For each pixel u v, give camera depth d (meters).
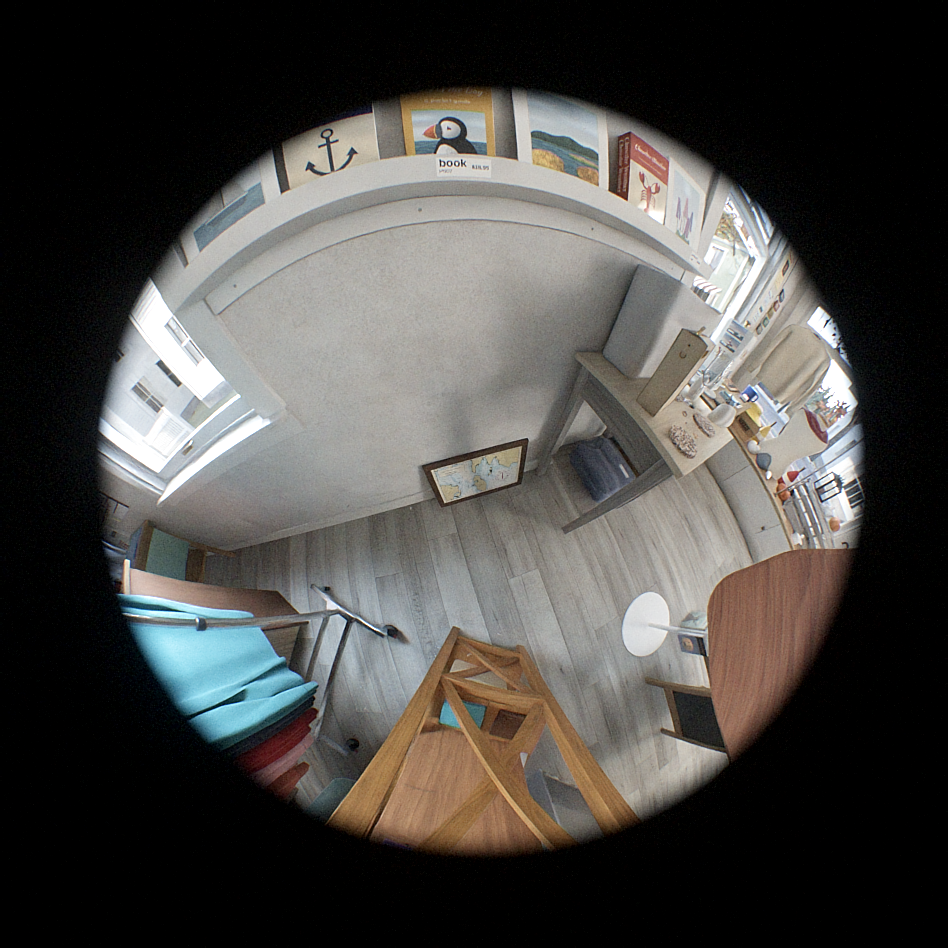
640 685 0.527
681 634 0.430
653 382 0.335
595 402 0.567
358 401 0.466
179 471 0.269
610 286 0.337
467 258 0.256
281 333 0.232
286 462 0.519
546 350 0.508
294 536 0.984
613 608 0.793
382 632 0.662
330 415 0.462
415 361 0.433
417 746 0.184
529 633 0.771
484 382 0.561
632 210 0.110
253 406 0.300
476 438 0.795
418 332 0.371
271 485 0.568
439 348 0.423
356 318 0.290
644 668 0.579
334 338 0.303
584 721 0.474
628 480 0.785
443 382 0.517
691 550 0.888
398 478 0.865
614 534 1.002
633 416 0.409
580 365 0.589
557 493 1.145
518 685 0.387
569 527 0.950
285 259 0.124
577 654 0.692
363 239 0.168
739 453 0.855
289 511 0.768
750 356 0.678
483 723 0.283
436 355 0.438
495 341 0.448
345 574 0.898
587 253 0.260
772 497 0.569
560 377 0.621
